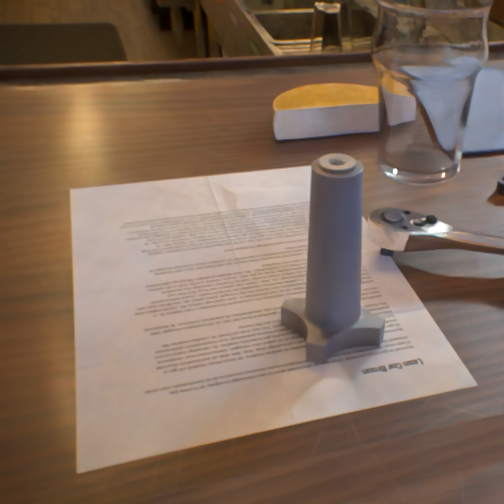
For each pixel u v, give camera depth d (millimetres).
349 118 714
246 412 400
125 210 577
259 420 395
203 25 3442
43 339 445
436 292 502
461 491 324
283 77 853
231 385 417
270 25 2259
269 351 442
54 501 350
